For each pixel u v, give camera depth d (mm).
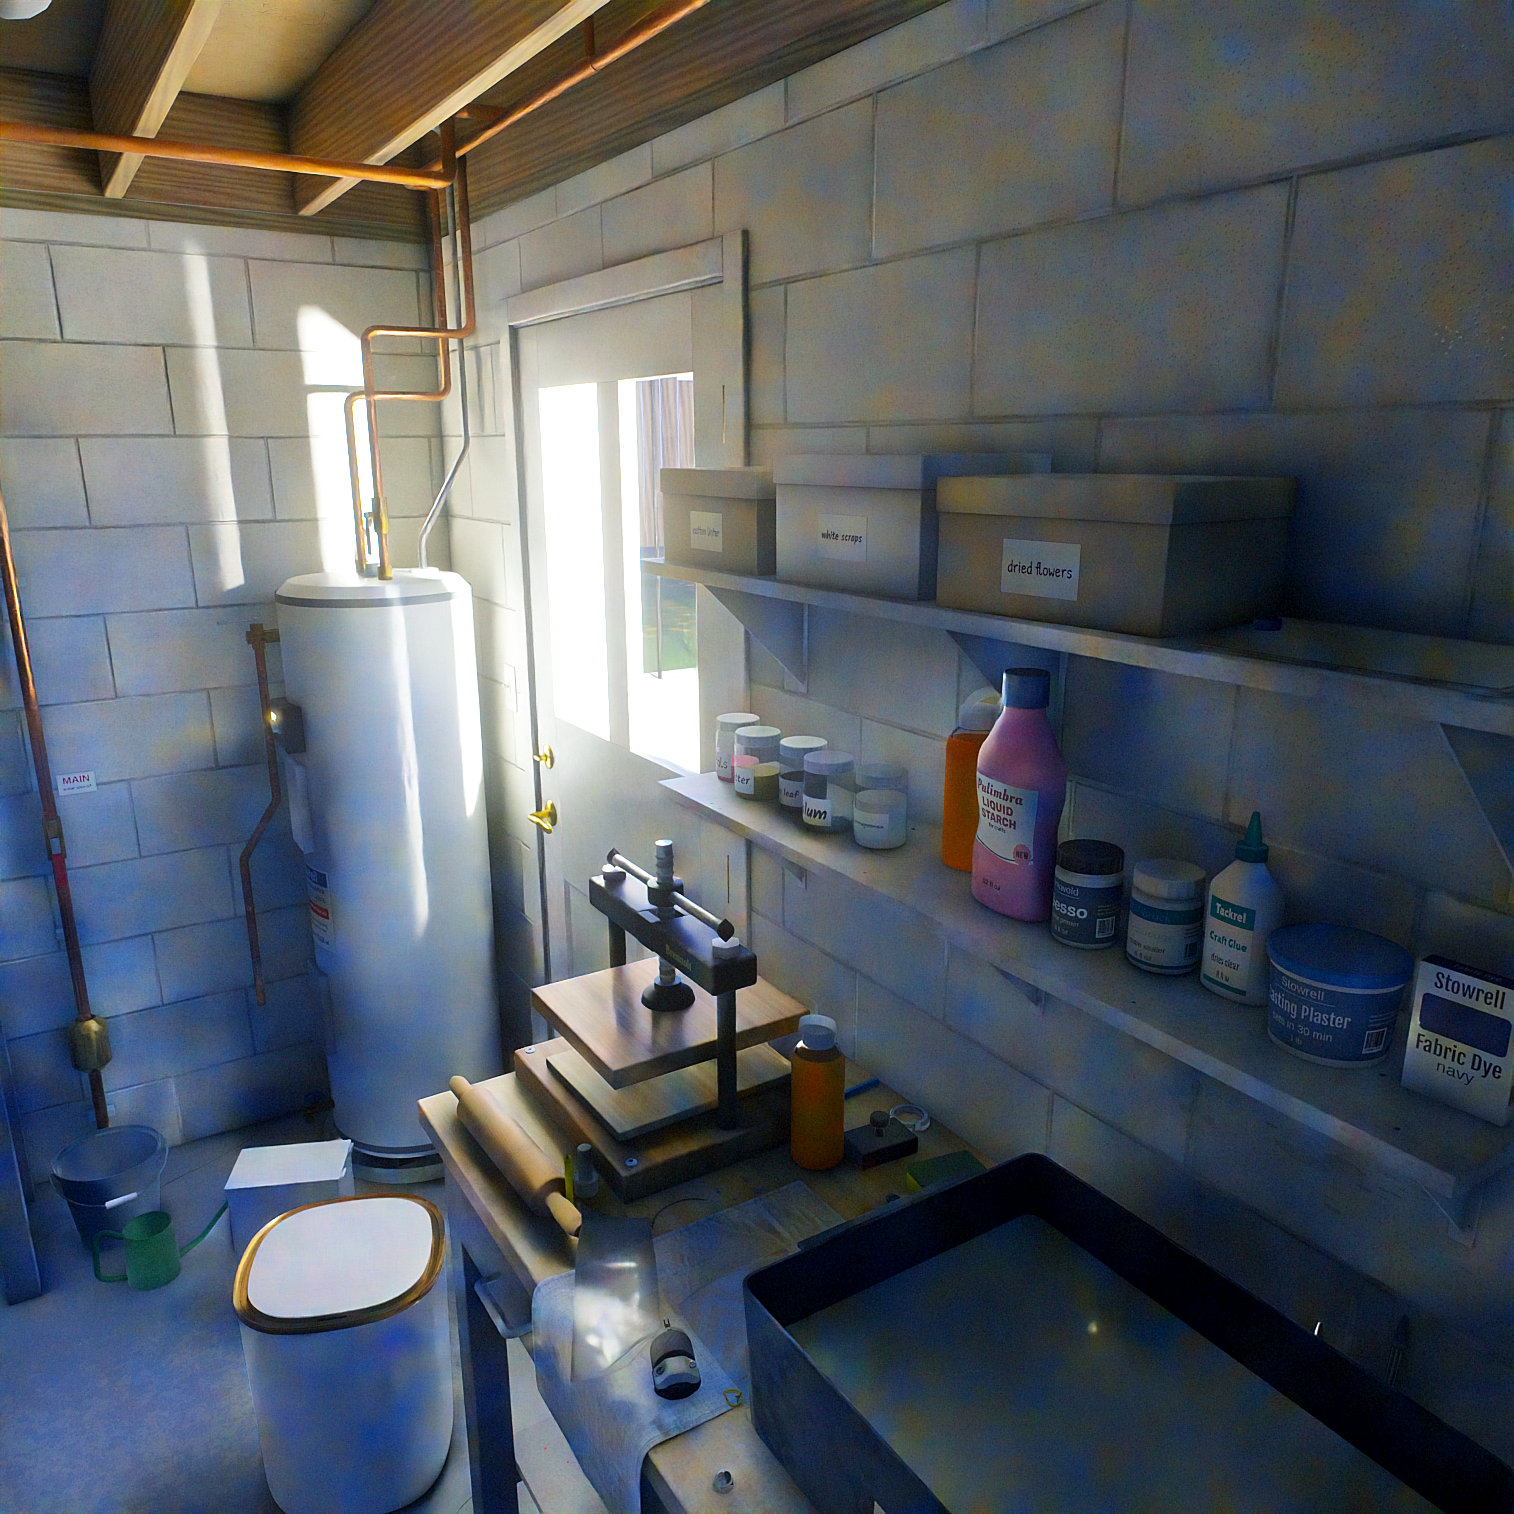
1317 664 852
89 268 2587
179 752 2906
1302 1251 1193
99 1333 2458
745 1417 1168
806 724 1820
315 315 2851
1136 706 1271
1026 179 1294
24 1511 2047
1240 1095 1229
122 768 2845
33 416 2592
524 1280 1397
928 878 1391
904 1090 1740
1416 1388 1107
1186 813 1236
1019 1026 1505
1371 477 1018
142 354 2676
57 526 2662
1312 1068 964
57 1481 2106
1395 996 948
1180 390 1167
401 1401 1965
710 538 1562
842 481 1298
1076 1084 1433
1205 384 1143
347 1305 1914
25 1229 2519
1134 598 996
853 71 1509
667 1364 1183
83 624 2733
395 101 2072
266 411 2840
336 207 2823
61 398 2612
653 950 1633
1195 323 1142
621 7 1979
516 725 2917
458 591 2741
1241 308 1099
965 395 1423
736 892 2060
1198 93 1104
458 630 2756
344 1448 1952
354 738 2671
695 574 1566
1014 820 1243
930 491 1205
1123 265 1203
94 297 2603
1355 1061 960
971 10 1326
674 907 1675
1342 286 1015
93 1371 2357
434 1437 2044
